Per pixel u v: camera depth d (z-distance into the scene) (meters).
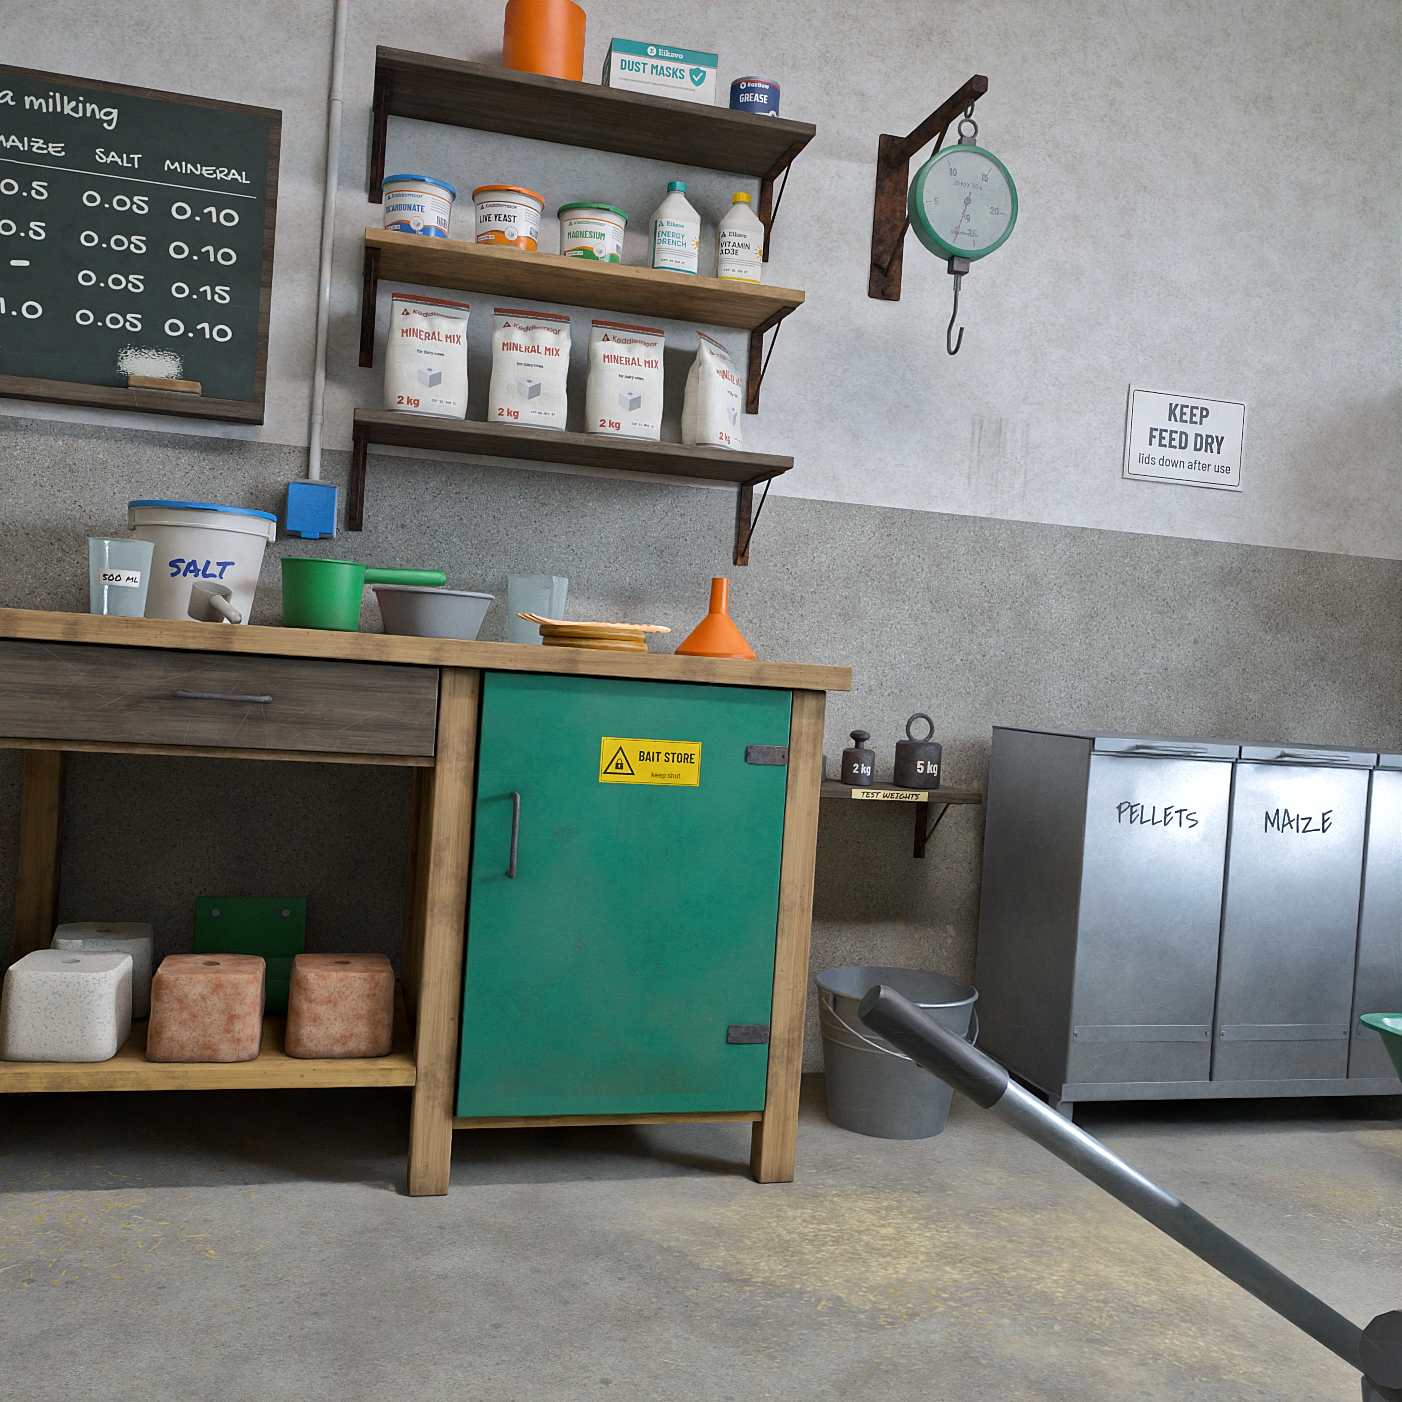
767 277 2.763
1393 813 2.641
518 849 2.065
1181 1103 2.799
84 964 2.017
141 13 2.439
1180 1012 2.530
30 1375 1.493
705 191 2.723
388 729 2.008
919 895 2.898
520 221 2.426
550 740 2.072
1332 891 2.610
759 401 2.767
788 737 2.173
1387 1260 2.058
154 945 2.498
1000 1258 1.972
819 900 2.838
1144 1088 2.514
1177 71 2.994
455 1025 2.061
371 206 2.555
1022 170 2.904
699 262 2.725
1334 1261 2.041
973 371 2.890
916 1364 1.647
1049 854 2.575
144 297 2.441
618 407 2.524
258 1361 1.554
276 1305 1.689
